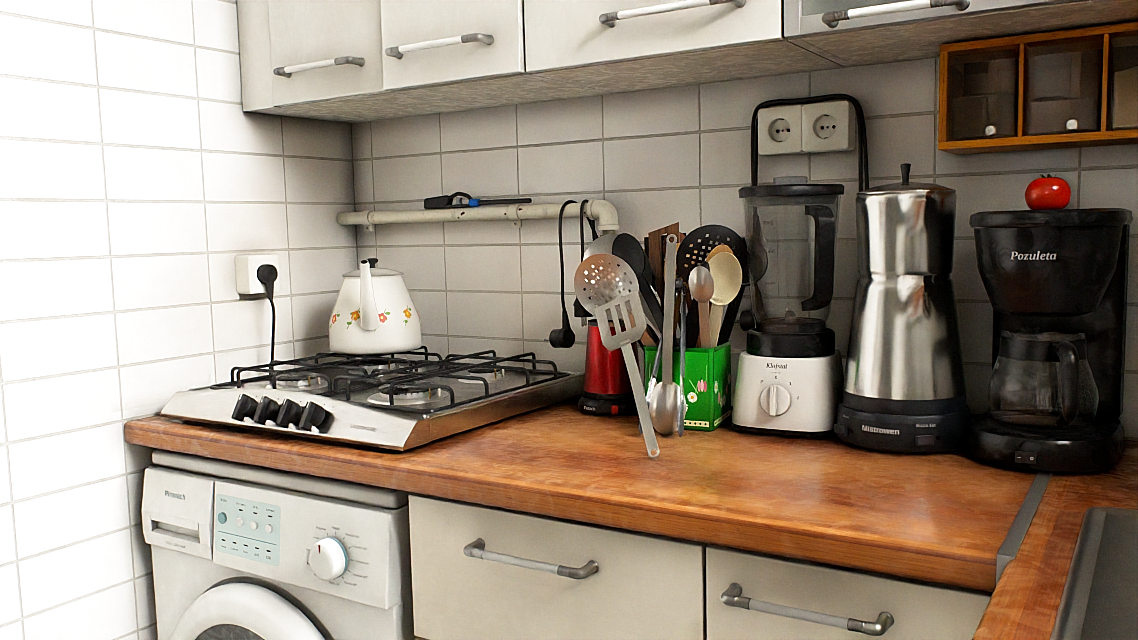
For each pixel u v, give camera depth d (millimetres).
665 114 1708
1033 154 1395
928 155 1474
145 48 1698
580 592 1206
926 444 1290
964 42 1311
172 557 1671
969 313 1465
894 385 1309
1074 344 1207
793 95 1579
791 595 1051
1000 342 1271
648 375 1515
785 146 1553
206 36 1804
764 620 1071
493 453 1378
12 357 1519
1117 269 1269
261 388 1583
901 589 984
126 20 1665
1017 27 1236
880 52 1395
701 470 1254
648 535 1148
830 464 1269
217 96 1830
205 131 1809
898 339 1307
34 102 1535
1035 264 1178
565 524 1208
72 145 1590
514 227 1857
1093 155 1354
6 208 1504
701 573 1110
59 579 1597
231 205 1865
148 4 1700
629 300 1476
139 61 1689
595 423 1572
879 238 1318
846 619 986
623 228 1778
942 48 1327
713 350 1470
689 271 1487
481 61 1534
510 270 1930
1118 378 1285
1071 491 1117
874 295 1331
